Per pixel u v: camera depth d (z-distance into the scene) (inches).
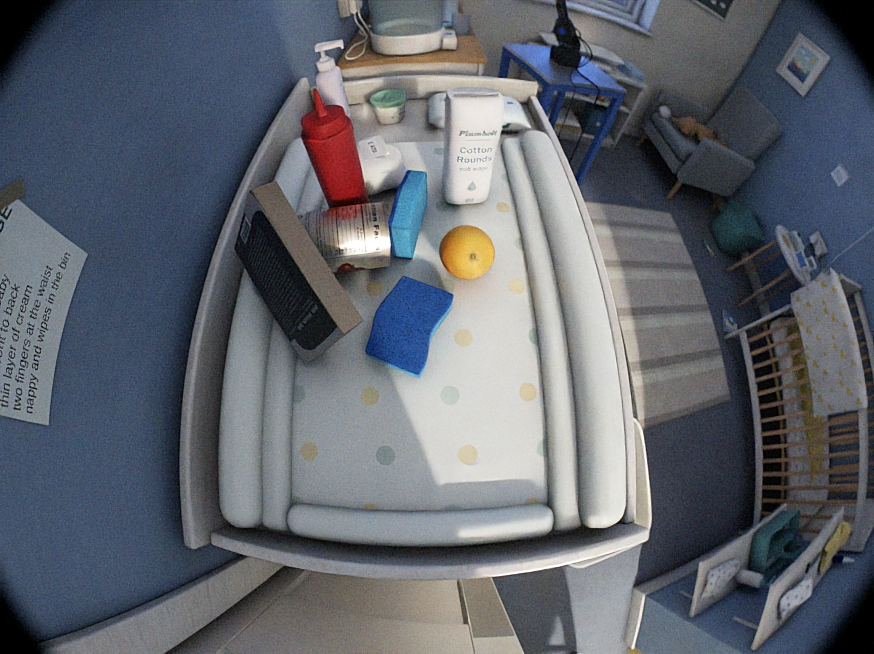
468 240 12.33
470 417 12.63
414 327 12.78
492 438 12.33
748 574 18.54
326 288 9.82
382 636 11.01
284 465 11.40
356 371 13.25
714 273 56.20
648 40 39.97
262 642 7.91
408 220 12.71
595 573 36.73
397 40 24.80
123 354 7.34
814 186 26.15
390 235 13.26
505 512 10.77
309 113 9.46
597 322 12.09
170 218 9.55
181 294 10.88
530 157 16.12
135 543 5.74
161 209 8.86
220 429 10.63
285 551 9.40
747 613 13.11
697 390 46.63
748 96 33.65
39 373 3.43
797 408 27.99
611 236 57.79
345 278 14.73
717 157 43.70
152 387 8.83
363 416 12.62
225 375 11.39
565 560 9.18
